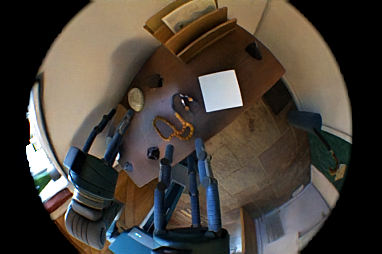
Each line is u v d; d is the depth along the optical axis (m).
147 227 0.453
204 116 0.247
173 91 0.251
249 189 1.100
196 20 0.118
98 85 0.199
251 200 1.137
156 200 0.103
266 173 0.982
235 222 1.372
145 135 0.314
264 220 0.984
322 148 0.367
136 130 0.321
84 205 0.055
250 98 0.204
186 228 0.095
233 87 0.193
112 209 0.157
